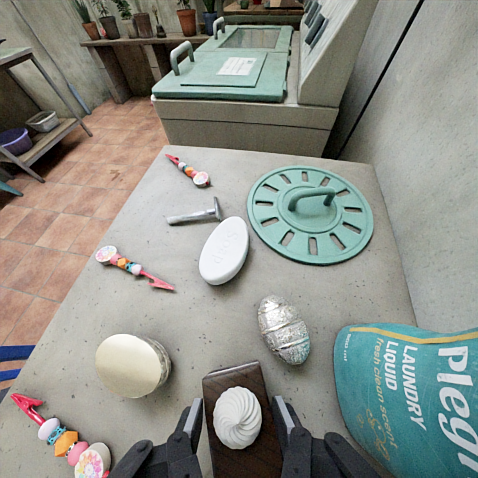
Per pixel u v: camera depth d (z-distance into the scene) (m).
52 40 1.642
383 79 0.351
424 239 0.215
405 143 0.270
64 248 1.134
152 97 0.420
